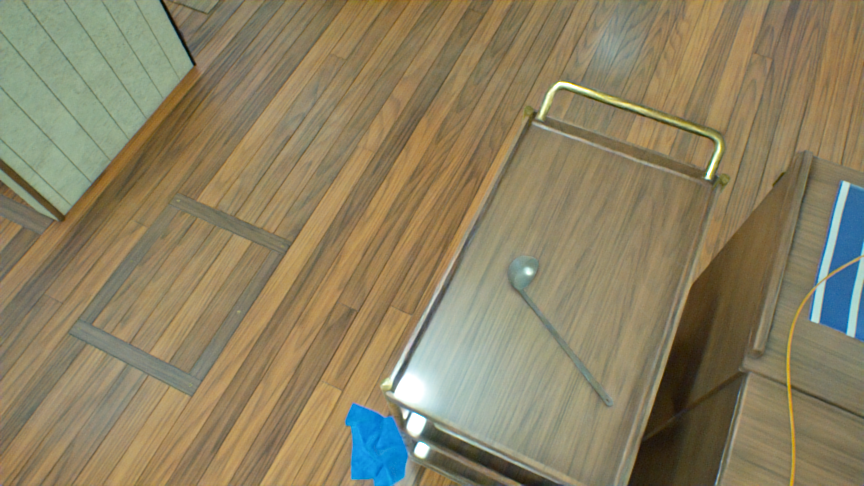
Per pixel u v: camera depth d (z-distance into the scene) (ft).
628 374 3.613
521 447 3.438
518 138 4.278
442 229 7.161
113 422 6.226
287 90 8.162
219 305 6.782
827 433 3.245
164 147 7.781
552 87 4.316
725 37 8.446
